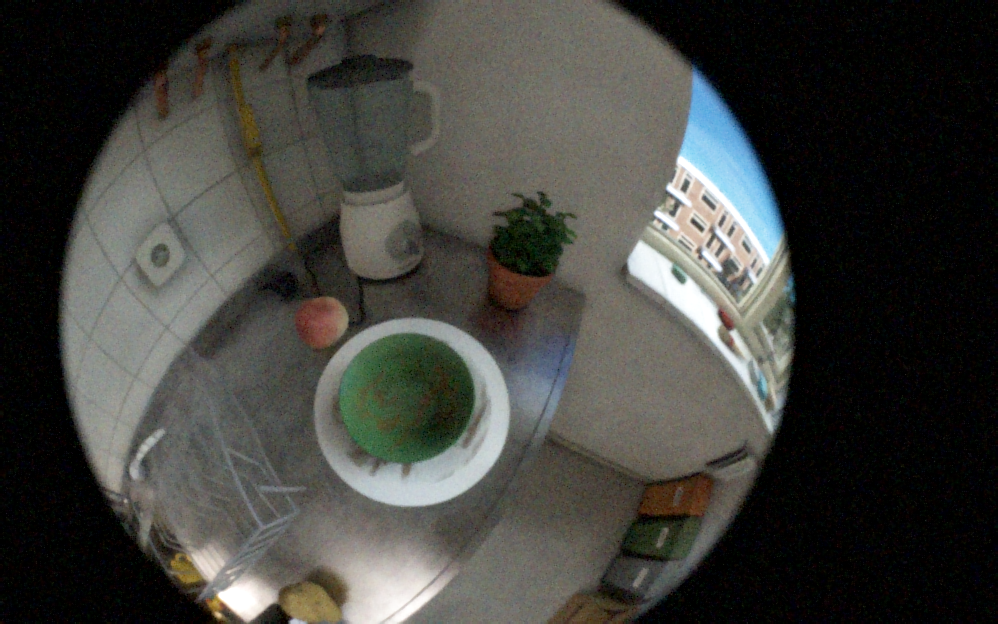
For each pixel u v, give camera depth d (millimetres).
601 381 513
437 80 238
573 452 919
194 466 184
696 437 298
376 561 156
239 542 127
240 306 377
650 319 307
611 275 323
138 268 141
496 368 290
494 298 377
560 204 305
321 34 112
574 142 214
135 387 156
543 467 897
